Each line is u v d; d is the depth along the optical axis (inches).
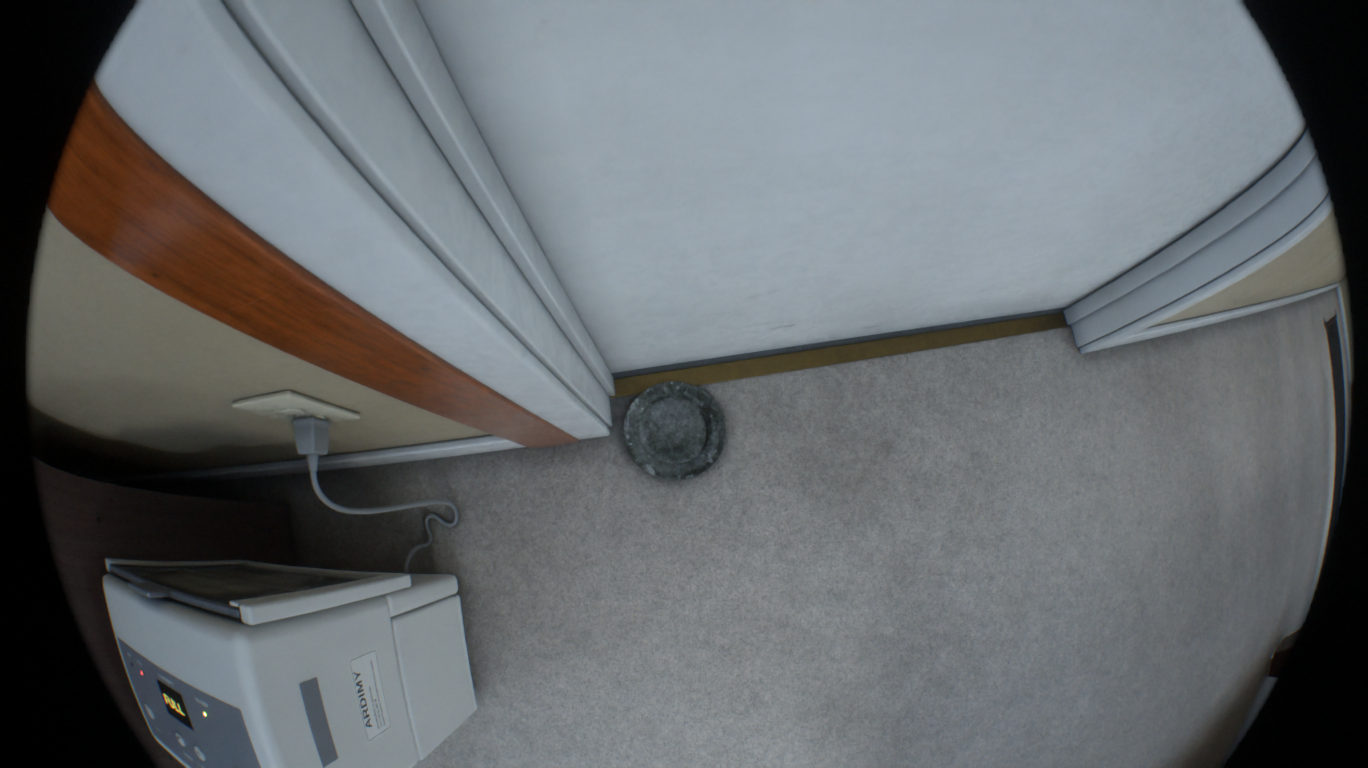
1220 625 28.47
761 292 23.61
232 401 15.05
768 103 11.32
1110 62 9.20
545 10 7.75
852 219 17.71
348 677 15.92
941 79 10.65
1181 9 6.19
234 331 9.97
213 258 5.97
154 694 9.26
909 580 31.08
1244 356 35.08
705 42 9.21
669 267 19.58
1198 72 8.33
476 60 8.51
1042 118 12.06
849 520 32.01
